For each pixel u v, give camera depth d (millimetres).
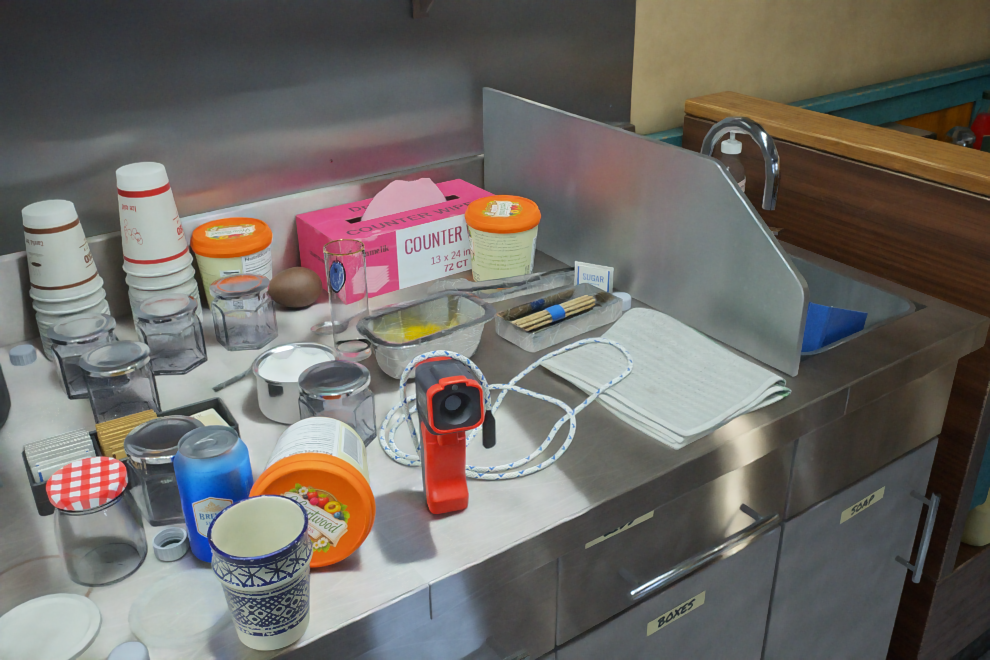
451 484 941
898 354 1233
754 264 1183
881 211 1535
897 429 1348
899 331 1291
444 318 1266
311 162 1465
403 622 855
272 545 816
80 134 1256
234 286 1243
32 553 901
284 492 841
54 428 1097
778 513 1239
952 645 1804
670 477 1013
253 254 1323
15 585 862
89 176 1283
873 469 1351
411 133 1549
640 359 1203
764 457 1167
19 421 1112
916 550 1661
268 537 812
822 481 1276
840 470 1294
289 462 837
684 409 1093
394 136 1533
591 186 1405
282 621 774
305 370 1044
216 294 1228
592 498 967
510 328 1264
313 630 808
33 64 1194
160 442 916
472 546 903
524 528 926
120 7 1227
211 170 1378
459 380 835
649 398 1115
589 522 960
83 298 1213
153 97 1293
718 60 1903
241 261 1316
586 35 1682
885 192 1519
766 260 1165
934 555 1633
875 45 2181
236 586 745
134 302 1281
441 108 1565
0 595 851
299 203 1459
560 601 1032
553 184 1481
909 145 1523
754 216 1163
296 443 879
